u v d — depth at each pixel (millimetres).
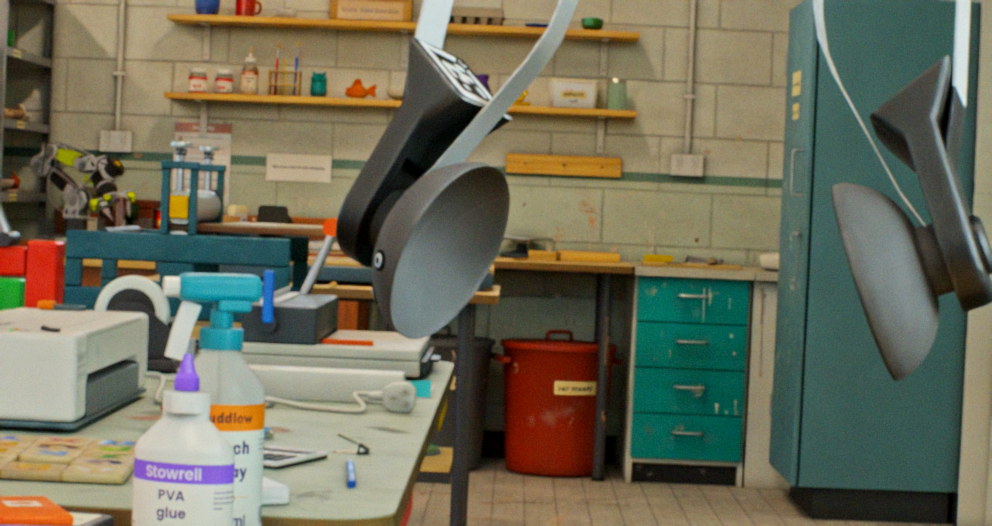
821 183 6760
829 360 6784
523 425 7631
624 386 7917
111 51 8080
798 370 6787
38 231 8081
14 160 8104
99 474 1934
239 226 3894
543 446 7602
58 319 2547
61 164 8101
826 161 6757
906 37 6736
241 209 7768
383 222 461
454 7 7910
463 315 5783
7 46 7312
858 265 409
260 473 1721
